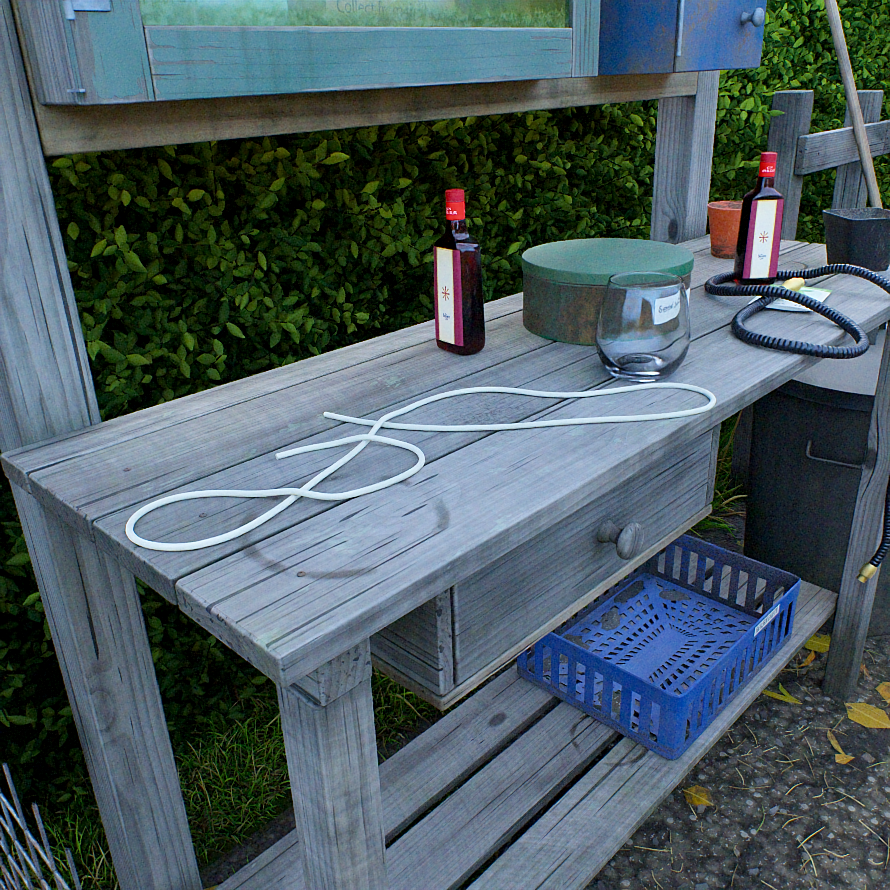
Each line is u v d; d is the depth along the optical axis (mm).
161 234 1264
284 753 1507
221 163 1239
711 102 1446
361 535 587
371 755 589
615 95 1248
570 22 1001
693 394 811
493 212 1703
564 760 1218
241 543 584
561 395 811
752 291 1060
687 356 916
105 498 654
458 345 938
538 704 1327
